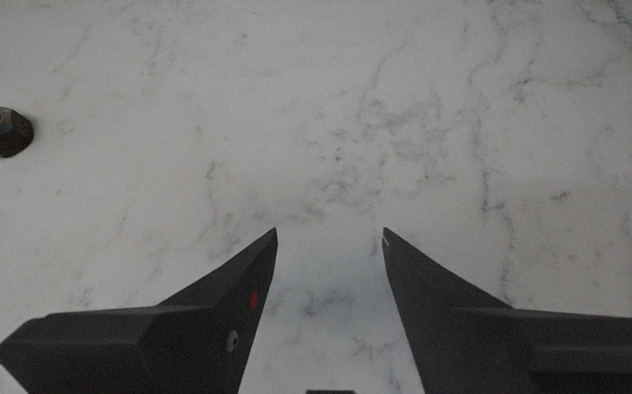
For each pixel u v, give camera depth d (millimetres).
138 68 294
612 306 222
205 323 68
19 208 228
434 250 232
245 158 258
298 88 295
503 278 226
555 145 282
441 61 322
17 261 212
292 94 291
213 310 71
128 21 322
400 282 101
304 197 245
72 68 290
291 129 273
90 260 215
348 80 303
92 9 326
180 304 72
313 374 193
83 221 227
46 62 291
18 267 210
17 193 233
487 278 225
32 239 219
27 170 242
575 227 247
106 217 229
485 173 265
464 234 239
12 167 242
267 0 349
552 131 289
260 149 263
